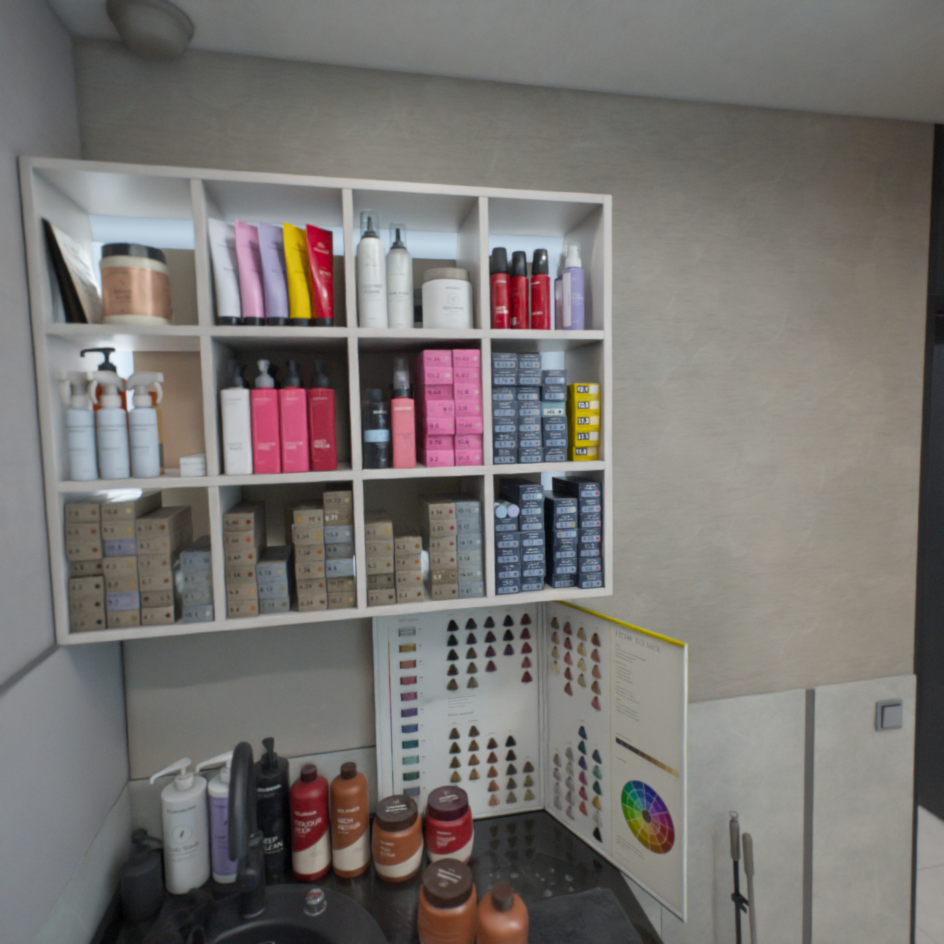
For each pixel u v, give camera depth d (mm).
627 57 1258
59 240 975
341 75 1266
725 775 1581
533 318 1146
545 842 1315
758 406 1536
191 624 1029
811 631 1619
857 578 1639
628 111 1406
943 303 1632
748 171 1483
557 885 1195
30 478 931
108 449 992
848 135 1535
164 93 1198
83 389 991
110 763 1172
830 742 1645
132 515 1010
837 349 1574
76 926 1015
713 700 1563
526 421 1149
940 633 2645
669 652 1099
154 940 1049
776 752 1610
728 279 1492
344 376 1285
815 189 1526
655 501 1493
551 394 1153
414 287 1304
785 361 1543
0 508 849
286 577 1075
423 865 1255
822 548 1608
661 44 1218
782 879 1642
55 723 963
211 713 1291
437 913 1011
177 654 1268
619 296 1434
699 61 1279
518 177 1362
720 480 1528
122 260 979
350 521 1087
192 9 1089
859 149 1545
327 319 1065
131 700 1255
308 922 1118
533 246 1340
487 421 1116
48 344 963
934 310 1627
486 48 1217
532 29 1161
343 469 1110
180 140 1210
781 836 1632
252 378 1246
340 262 1267
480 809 1399
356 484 1073
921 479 1658
